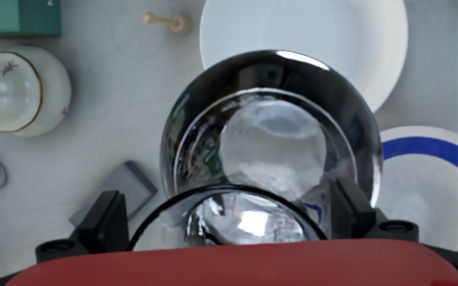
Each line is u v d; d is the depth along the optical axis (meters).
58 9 0.743
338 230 0.201
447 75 0.659
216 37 0.649
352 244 0.142
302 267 0.126
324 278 0.120
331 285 0.116
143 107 0.738
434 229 0.664
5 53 0.680
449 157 0.617
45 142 0.772
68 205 0.774
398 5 0.589
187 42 0.718
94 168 0.761
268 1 0.675
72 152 0.765
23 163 0.782
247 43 0.679
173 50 0.723
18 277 0.135
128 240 0.216
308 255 0.134
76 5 0.744
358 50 0.665
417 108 0.669
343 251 0.136
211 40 0.642
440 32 0.656
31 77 0.674
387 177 0.653
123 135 0.748
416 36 0.661
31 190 0.783
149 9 0.724
